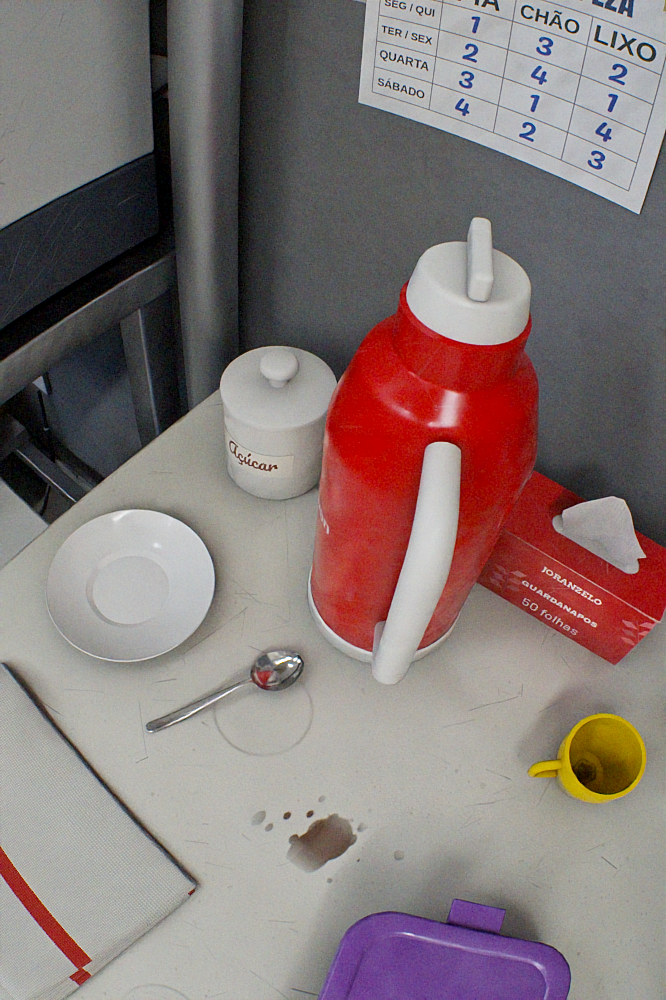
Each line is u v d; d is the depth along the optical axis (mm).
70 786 414
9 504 846
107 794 415
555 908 392
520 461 332
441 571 294
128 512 528
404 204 487
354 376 330
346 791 436
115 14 391
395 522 348
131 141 491
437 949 326
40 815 399
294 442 507
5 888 365
